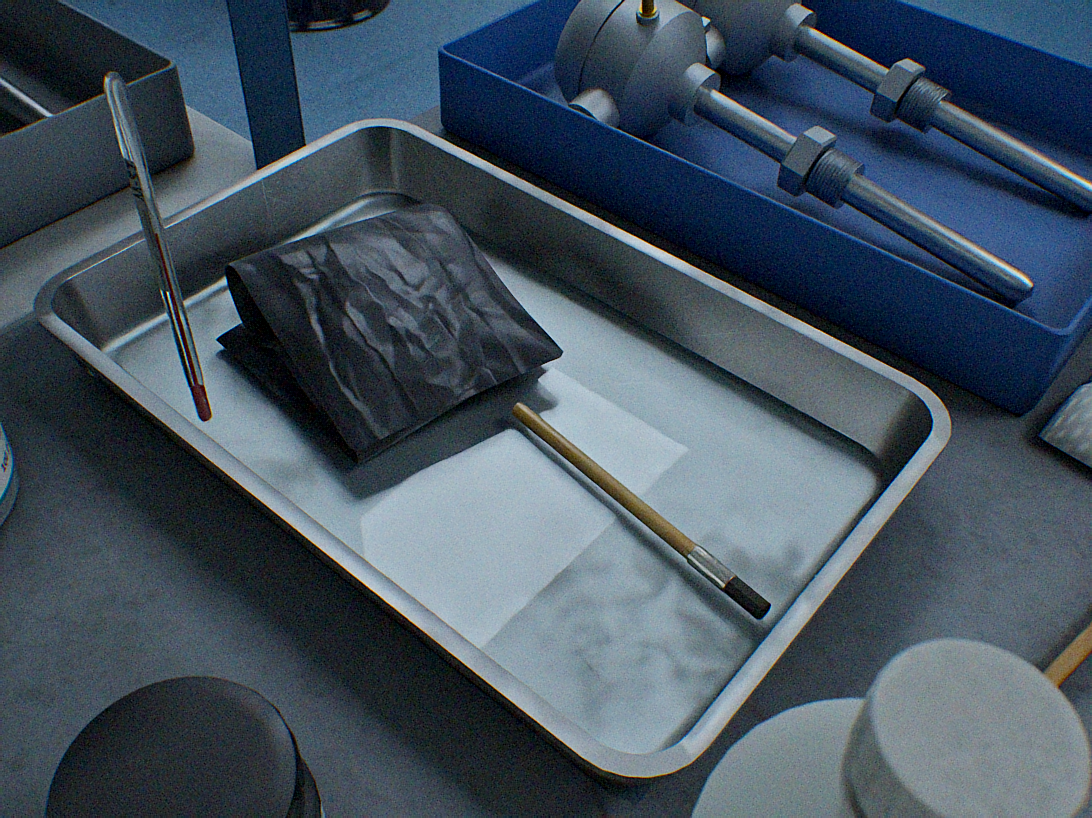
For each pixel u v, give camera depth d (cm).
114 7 258.5
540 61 65.5
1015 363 44.3
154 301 47.8
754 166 59.0
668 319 47.5
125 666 35.8
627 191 53.9
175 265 48.0
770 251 49.8
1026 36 265.5
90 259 45.1
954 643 17.0
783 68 67.4
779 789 19.1
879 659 37.1
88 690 35.1
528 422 43.1
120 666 35.8
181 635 36.7
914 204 56.9
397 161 54.5
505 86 55.5
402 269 45.7
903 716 16.0
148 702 28.4
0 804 32.2
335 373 42.2
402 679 35.9
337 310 43.9
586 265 49.3
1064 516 42.0
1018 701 16.3
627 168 53.0
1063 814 15.0
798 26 61.5
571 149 54.9
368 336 43.2
